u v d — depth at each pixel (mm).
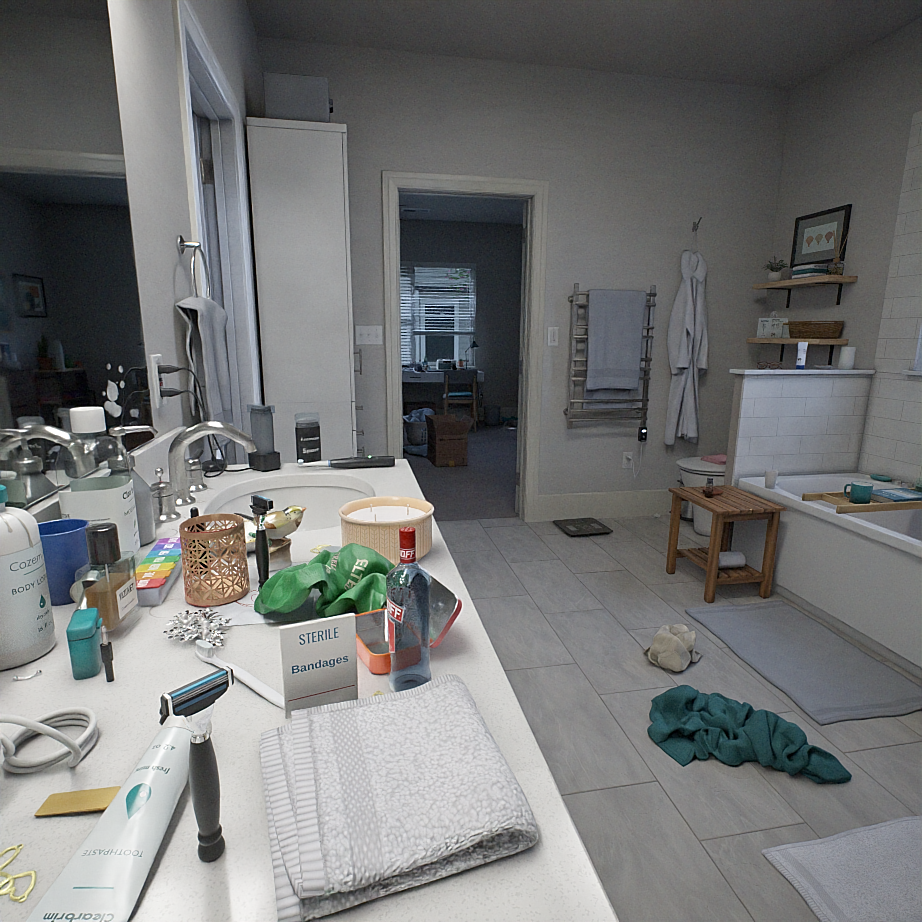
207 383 1470
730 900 1292
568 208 3524
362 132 3222
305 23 2900
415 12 2793
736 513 2626
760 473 3107
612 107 3449
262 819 397
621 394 3753
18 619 566
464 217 7650
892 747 1779
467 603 718
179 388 1451
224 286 2378
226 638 631
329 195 2622
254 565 831
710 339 3885
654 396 3894
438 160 3327
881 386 3057
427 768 416
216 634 621
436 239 7896
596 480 3943
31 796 415
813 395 3068
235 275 2388
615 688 2066
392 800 387
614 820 1504
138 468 1096
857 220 3185
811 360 3536
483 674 568
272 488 1359
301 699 502
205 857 362
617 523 3887
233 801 412
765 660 2239
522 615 2600
